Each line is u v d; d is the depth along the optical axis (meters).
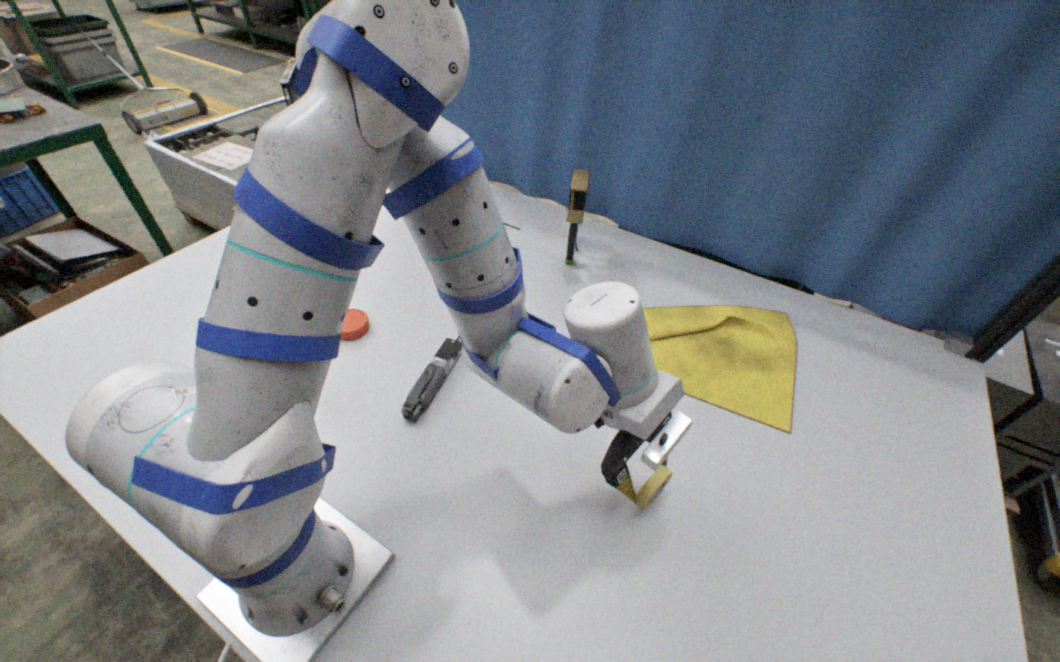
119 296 1.127
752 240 1.261
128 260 2.043
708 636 0.670
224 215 2.421
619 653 0.651
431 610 0.679
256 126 2.670
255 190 0.345
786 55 0.998
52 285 1.972
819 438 0.919
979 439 0.934
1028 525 1.648
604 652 0.651
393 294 1.174
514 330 0.604
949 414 0.975
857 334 1.140
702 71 1.080
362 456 0.850
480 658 0.640
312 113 0.340
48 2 6.502
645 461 0.646
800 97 1.023
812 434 0.925
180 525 0.355
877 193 1.051
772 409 0.961
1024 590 1.492
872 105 0.966
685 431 0.662
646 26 1.106
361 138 0.351
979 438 0.935
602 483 0.832
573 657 0.645
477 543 0.749
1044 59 0.813
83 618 1.331
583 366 0.524
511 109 1.428
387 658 0.635
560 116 1.352
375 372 0.992
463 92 1.470
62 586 1.387
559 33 1.211
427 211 0.476
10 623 1.315
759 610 0.697
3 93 1.859
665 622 0.680
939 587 0.730
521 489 0.817
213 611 0.654
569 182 1.452
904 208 1.039
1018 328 1.007
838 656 0.659
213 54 5.094
